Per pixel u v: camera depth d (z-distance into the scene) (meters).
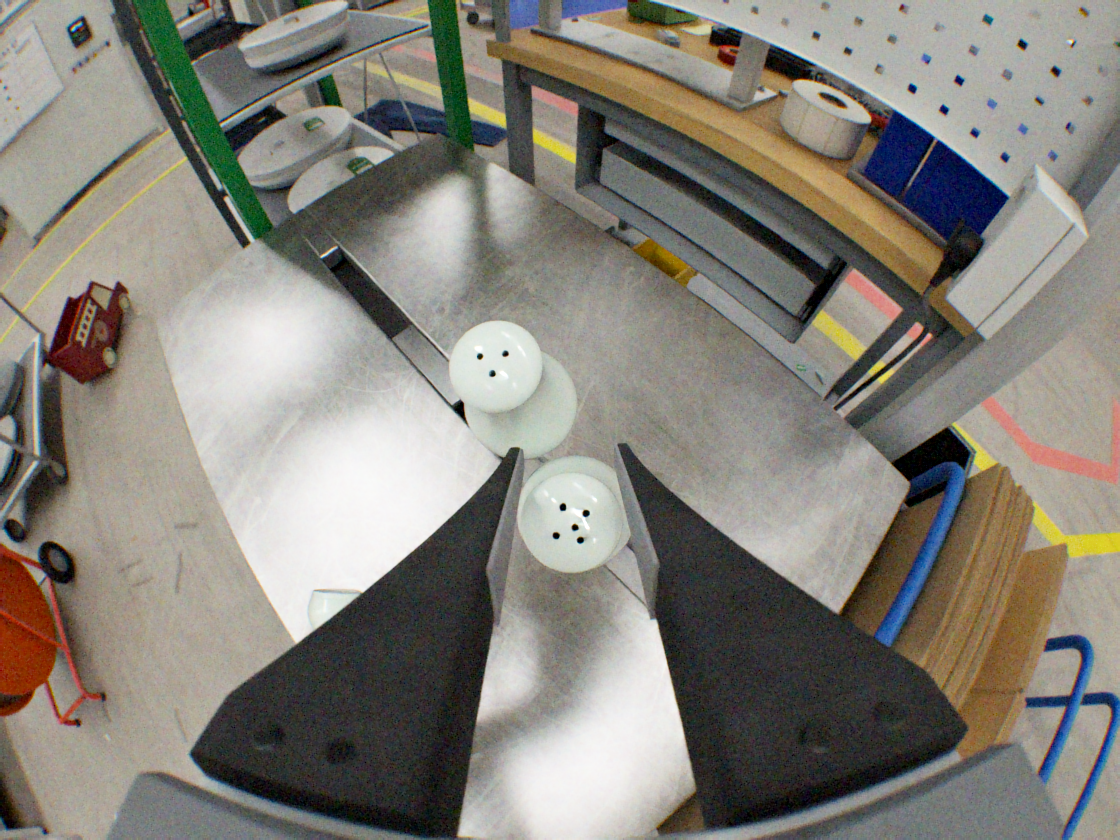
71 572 0.958
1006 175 0.253
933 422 0.383
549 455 0.432
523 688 0.340
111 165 2.354
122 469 1.176
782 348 1.172
